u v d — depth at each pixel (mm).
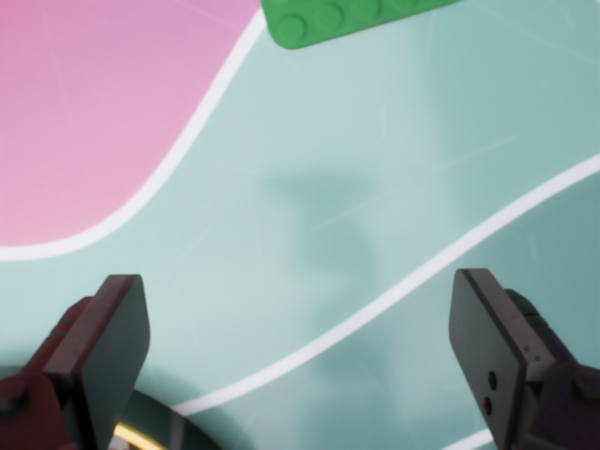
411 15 322
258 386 362
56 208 349
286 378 360
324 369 358
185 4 327
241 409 365
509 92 326
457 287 120
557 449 63
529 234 339
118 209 348
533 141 330
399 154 335
